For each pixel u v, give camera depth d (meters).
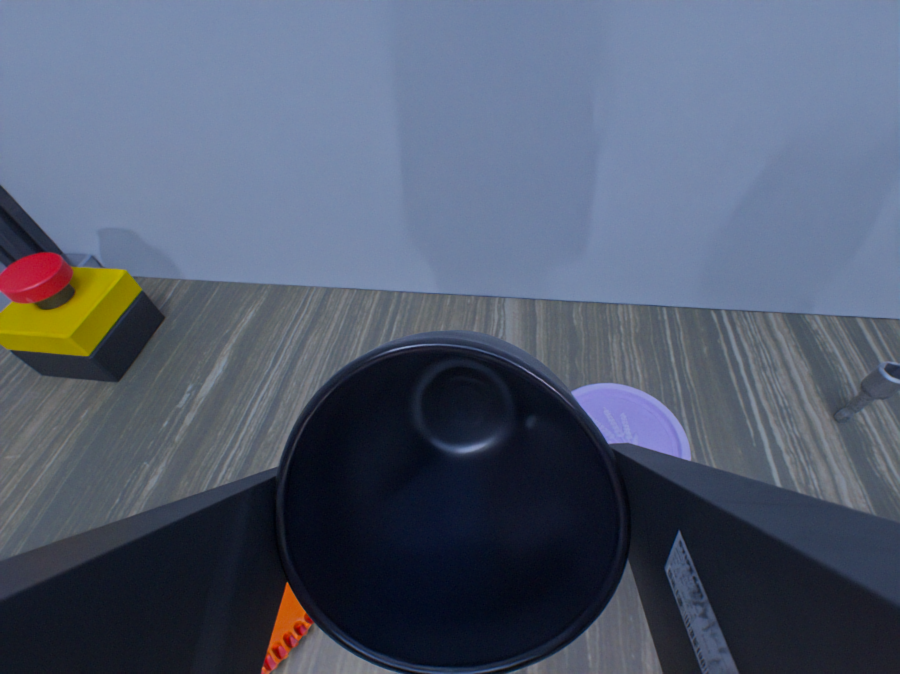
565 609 0.109
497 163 0.279
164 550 0.072
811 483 0.258
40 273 0.300
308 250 0.359
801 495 0.064
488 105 0.253
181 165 0.314
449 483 0.184
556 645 0.104
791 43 0.211
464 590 0.133
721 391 0.299
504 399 0.194
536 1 0.213
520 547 0.142
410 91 0.253
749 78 0.224
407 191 0.303
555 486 0.148
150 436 0.308
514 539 0.147
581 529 0.121
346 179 0.303
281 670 0.219
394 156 0.285
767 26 0.208
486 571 0.139
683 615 0.076
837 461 0.264
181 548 0.076
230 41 0.247
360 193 0.310
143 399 0.328
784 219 0.279
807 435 0.276
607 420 0.273
